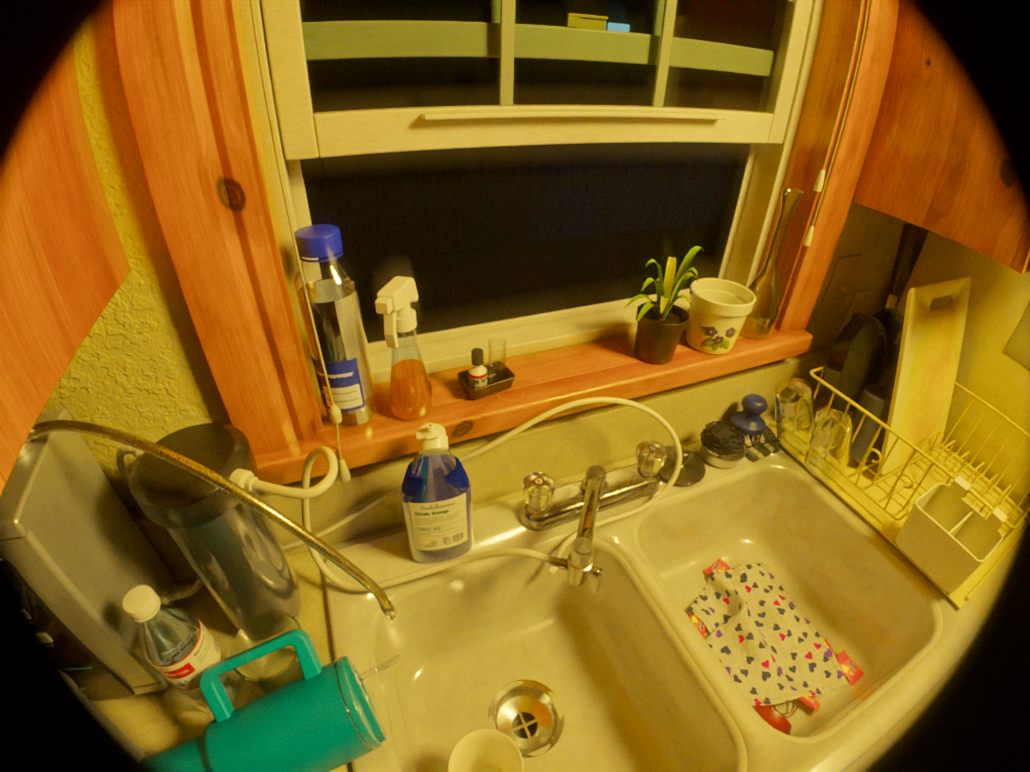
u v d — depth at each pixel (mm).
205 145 381
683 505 783
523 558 686
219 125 380
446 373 712
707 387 834
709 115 631
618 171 709
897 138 624
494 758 576
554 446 763
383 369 680
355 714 416
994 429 737
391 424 613
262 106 452
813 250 757
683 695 560
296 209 569
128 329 448
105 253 368
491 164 633
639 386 721
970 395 797
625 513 732
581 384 696
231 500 437
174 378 494
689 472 800
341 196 584
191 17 330
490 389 656
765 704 637
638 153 705
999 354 731
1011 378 713
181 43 333
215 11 334
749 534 907
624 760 598
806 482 803
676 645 571
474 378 652
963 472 770
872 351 880
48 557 347
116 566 462
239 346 485
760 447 864
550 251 741
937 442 821
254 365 503
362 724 415
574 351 771
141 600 392
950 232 585
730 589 791
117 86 341
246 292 464
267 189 454
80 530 411
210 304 450
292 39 433
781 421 907
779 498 850
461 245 680
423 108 517
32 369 243
